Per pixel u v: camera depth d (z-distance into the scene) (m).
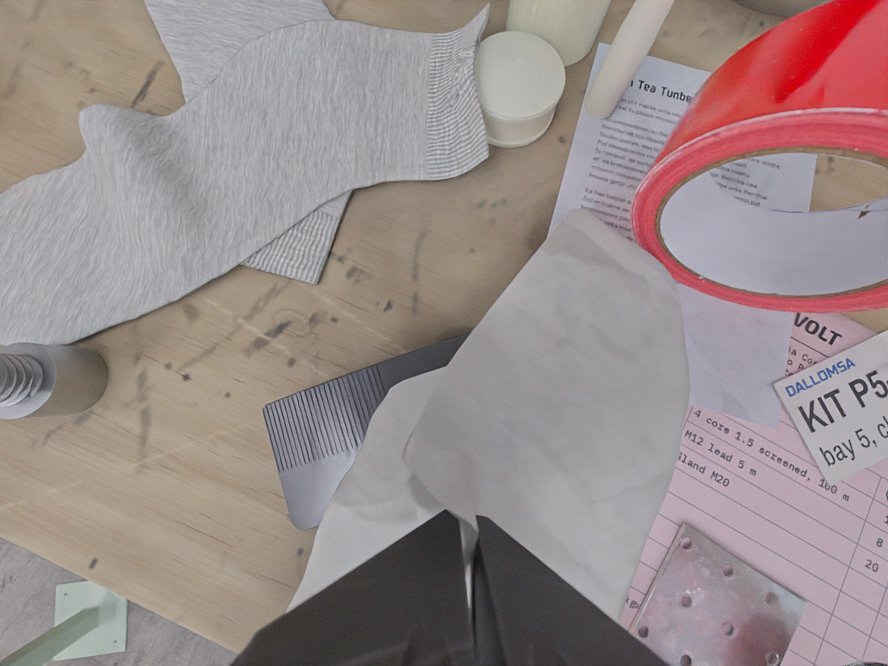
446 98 0.165
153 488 0.142
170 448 0.145
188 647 0.942
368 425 0.118
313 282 0.154
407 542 0.073
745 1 0.180
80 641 0.933
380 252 0.160
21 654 0.782
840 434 0.151
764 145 0.091
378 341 0.154
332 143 0.161
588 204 0.165
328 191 0.158
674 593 0.138
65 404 0.135
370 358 0.152
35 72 0.169
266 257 0.155
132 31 0.173
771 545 0.145
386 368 0.120
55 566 0.963
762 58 0.096
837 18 0.087
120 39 0.173
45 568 0.962
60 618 0.940
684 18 0.183
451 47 0.171
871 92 0.075
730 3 0.185
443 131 0.165
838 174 0.171
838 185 0.170
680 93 0.175
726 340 0.157
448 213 0.163
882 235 0.115
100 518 0.140
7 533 0.139
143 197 0.144
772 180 0.169
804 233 0.138
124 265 0.152
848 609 0.142
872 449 0.151
